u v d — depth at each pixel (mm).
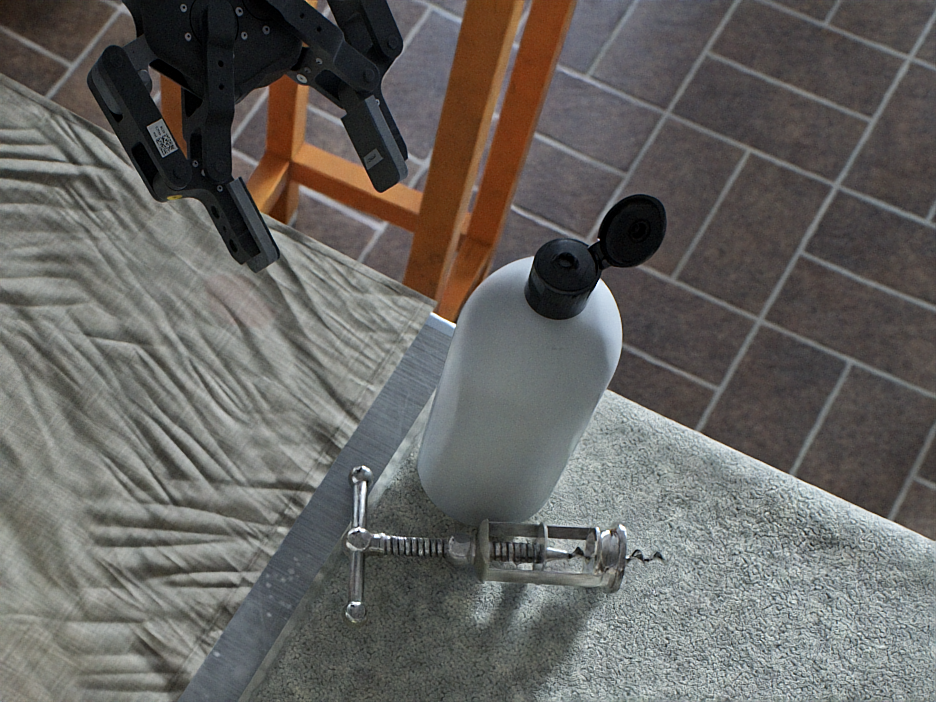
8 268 723
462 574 661
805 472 1780
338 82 610
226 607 651
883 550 675
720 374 1836
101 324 712
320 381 705
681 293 1886
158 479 677
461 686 637
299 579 660
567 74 2032
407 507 674
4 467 675
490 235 1628
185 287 724
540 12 1351
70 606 647
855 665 651
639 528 676
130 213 742
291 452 687
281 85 1585
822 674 648
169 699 630
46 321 711
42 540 660
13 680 630
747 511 681
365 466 674
